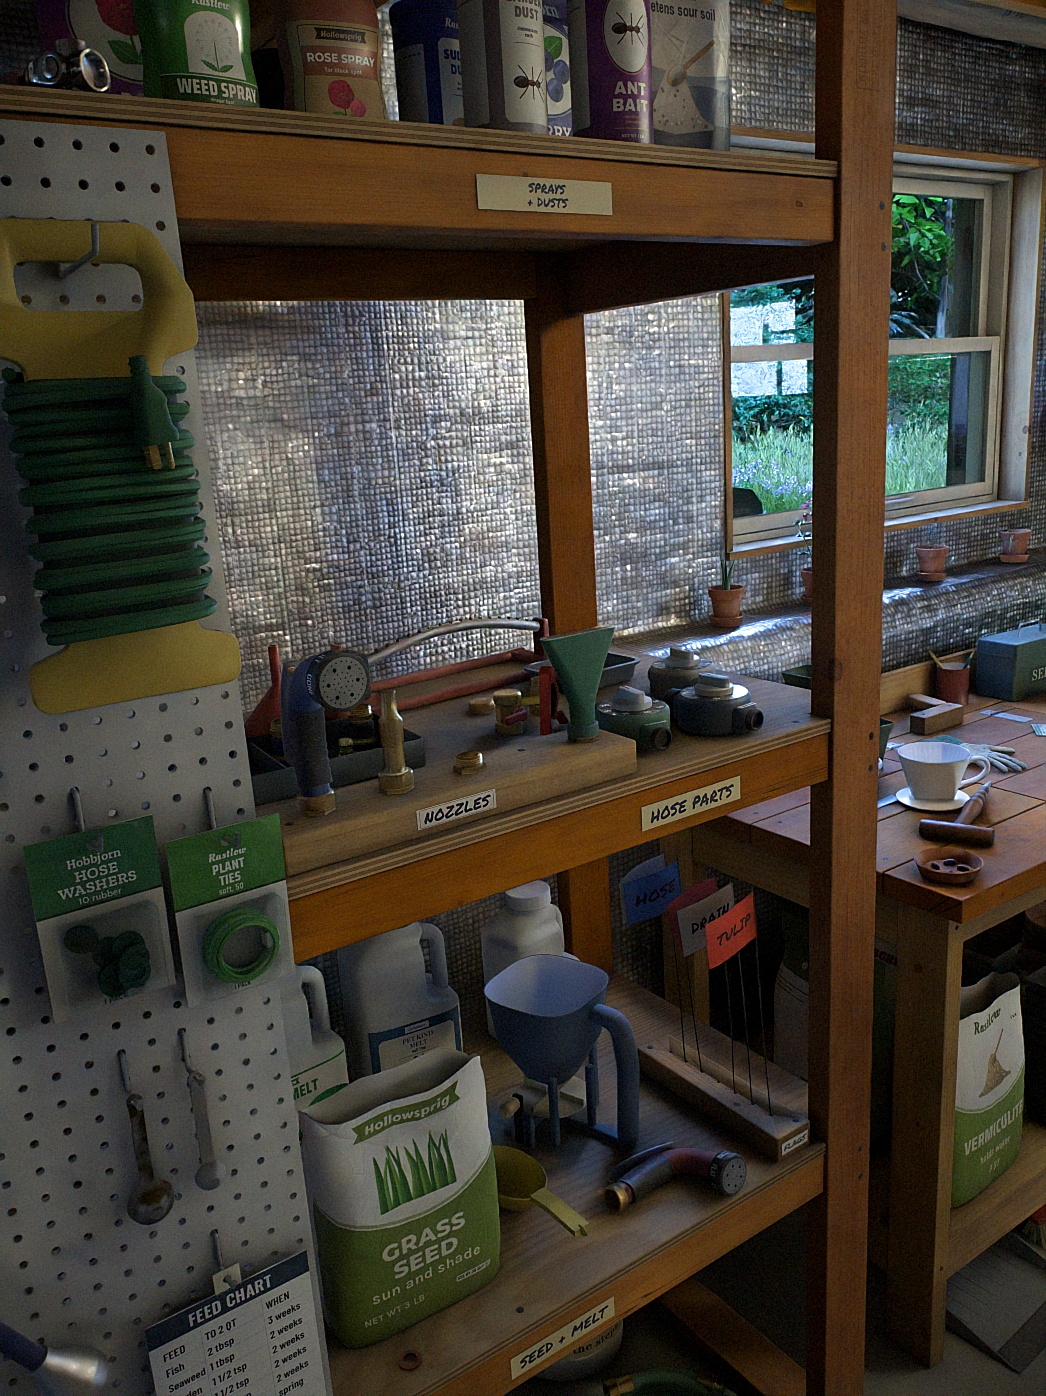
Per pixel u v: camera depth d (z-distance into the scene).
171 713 0.895
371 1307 1.236
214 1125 0.986
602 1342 1.869
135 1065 0.933
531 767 1.146
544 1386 1.863
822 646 1.367
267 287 1.450
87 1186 0.929
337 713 1.490
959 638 2.649
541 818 1.145
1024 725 2.337
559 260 1.698
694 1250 1.422
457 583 2.019
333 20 1.010
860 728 1.408
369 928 1.054
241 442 1.746
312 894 1.013
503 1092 1.698
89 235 0.749
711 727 1.332
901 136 2.451
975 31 2.412
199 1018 0.959
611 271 1.617
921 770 1.892
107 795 0.878
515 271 1.654
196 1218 0.993
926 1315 1.829
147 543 0.783
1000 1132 1.902
